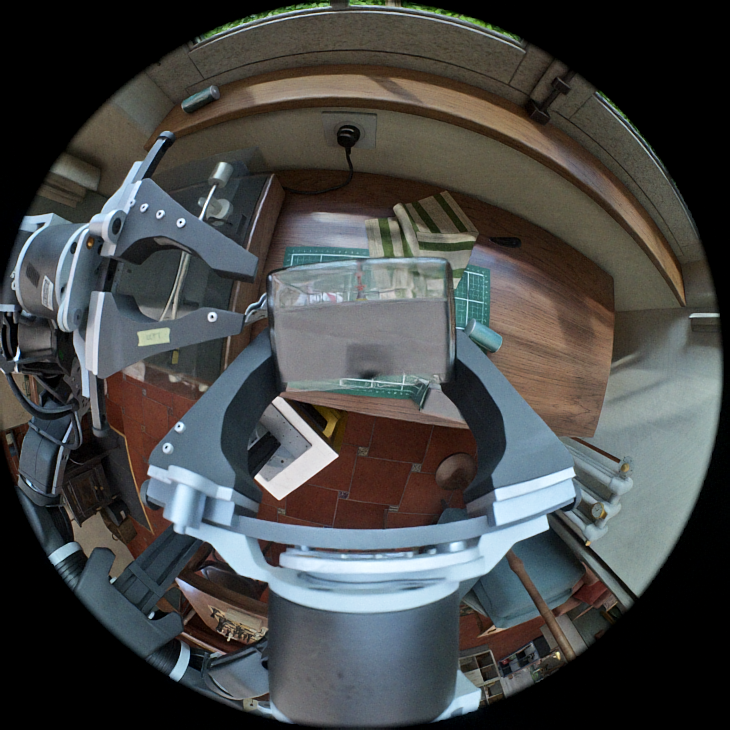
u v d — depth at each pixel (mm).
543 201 271
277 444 687
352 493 1232
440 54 92
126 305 74
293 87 148
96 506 928
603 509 324
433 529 58
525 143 150
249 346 101
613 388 515
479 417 92
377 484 1221
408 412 382
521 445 67
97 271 61
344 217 353
